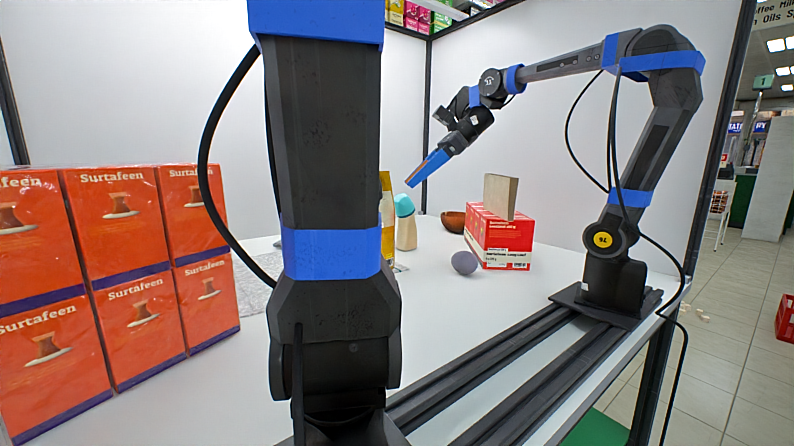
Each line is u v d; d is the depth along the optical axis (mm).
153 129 822
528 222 739
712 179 657
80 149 746
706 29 652
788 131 3424
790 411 1190
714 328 1765
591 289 515
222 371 401
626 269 485
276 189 176
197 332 426
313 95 125
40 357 299
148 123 814
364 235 154
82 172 309
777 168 3516
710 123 663
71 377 320
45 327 300
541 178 986
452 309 569
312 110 127
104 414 333
